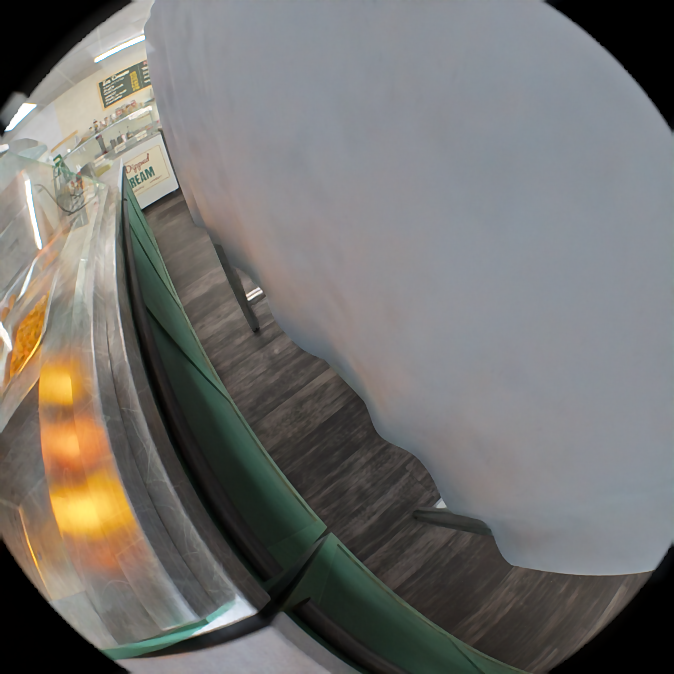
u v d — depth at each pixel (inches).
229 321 55.10
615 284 2.26
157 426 8.07
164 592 3.36
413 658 7.18
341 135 5.19
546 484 4.69
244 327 54.00
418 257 5.11
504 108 2.00
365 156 5.02
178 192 103.00
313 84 4.52
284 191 8.20
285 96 5.20
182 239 76.04
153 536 4.55
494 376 5.63
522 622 17.28
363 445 40.26
